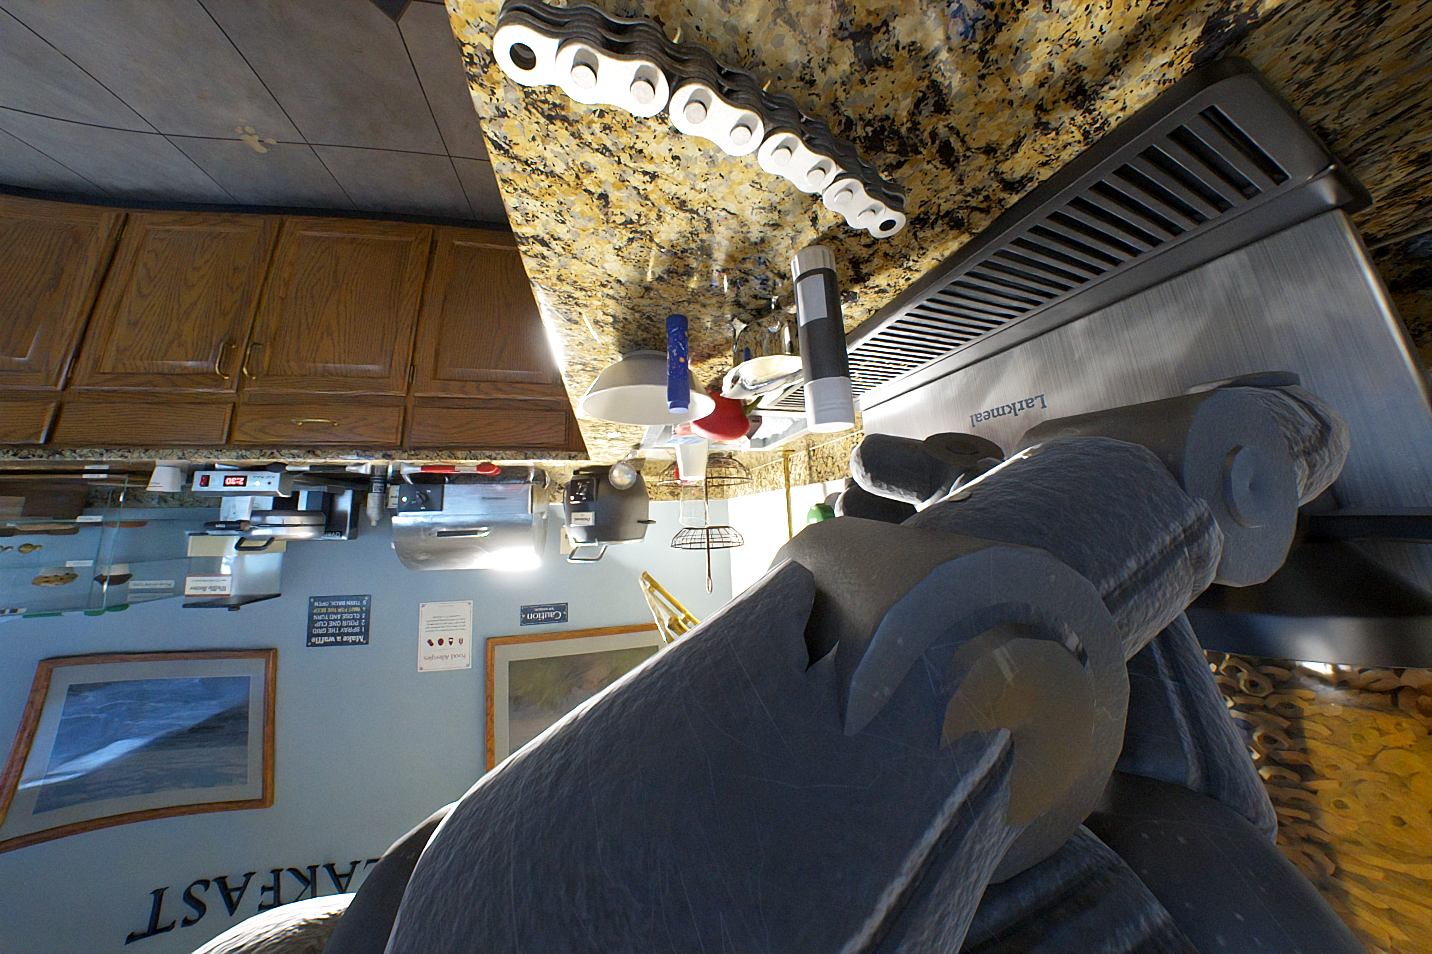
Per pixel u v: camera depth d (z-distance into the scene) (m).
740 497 1.676
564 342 0.354
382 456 0.938
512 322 1.120
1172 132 0.134
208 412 0.842
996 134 0.157
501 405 1.086
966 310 0.282
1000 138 0.159
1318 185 0.146
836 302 0.230
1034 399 0.329
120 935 0.950
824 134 0.148
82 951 0.926
